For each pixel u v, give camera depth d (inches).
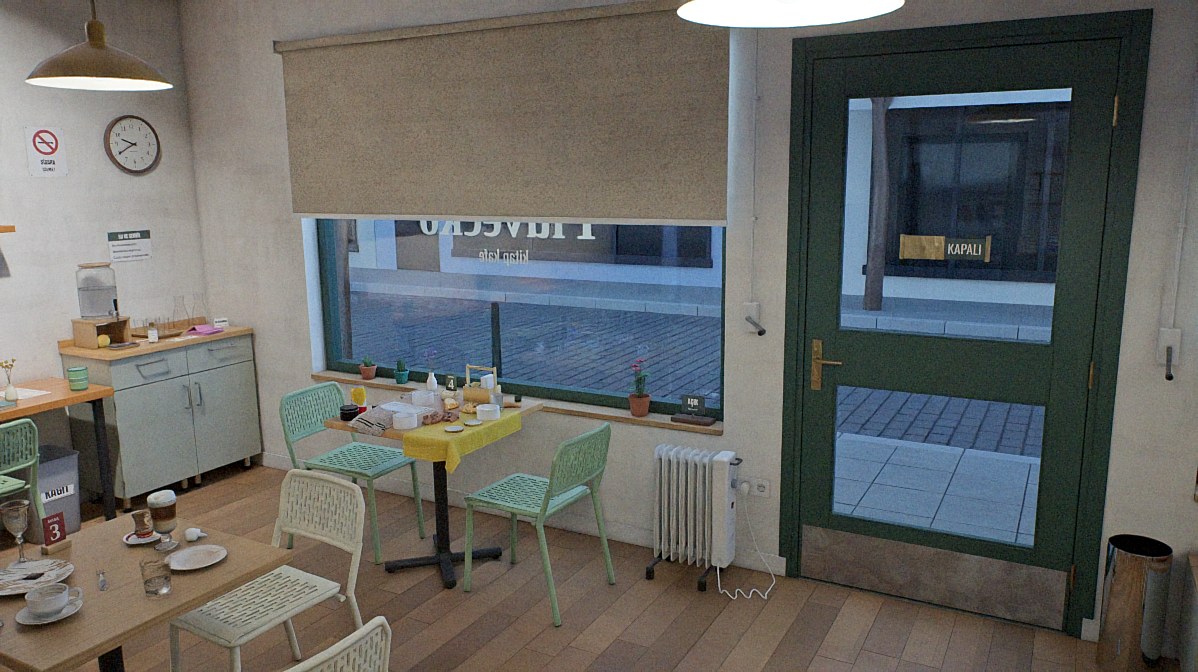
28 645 79.53
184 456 197.96
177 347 194.34
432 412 155.95
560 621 139.82
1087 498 130.81
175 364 194.21
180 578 92.48
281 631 139.28
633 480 168.42
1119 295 124.20
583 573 158.27
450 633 138.09
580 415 170.81
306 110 190.77
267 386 214.12
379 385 195.09
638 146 154.43
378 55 178.95
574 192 162.09
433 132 175.28
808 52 139.37
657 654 131.40
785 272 147.23
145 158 201.52
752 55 143.79
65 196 187.28
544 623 140.83
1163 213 120.37
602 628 139.08
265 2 193.33
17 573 93.27
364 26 181.26
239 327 211.35
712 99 146.62
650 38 150.18
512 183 168.27
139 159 200.27
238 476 211.60
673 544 155.39
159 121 204.80
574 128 159.92
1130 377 125.55
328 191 191.43
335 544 120.00
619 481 169.98
